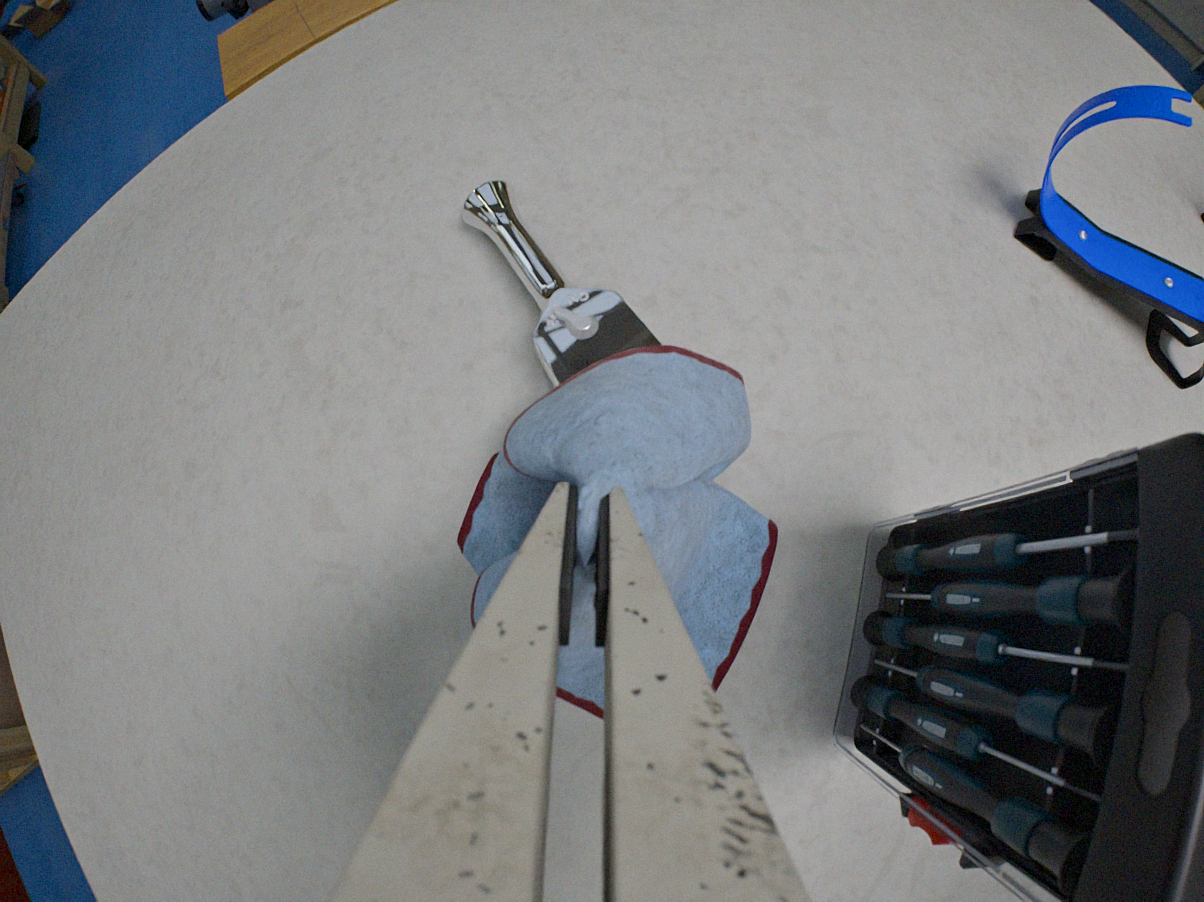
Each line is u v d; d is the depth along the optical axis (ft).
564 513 0.359
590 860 0.664
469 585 0.758
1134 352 0.784
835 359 0.804
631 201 0.879
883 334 0.809
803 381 0.798
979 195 0.866
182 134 4.370
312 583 0.767
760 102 0.926
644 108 0.930
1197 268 0.822
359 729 0.717
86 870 0.646
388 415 0.817
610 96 0.941
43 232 4.321
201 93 4.527
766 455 0.777
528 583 0.296
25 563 0.799
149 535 0.797
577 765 0.697
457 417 0.811
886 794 0.660
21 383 0.905
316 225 0.911
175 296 0.906
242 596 0.766
